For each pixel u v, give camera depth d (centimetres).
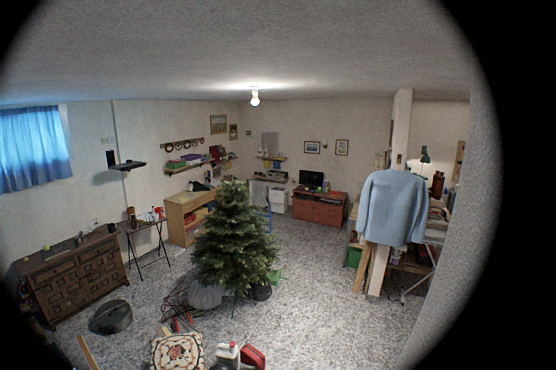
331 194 407.8
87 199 262.1
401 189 198.1
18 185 191.3
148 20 43.8
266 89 213.2
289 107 450.9
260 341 205.1
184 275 300.5
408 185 193.5
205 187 397.6
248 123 509.1
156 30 50.0
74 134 241.5
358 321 218.7
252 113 498.1
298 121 447.5
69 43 51.4
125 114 287.1
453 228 26.2
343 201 392.9
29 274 184.2
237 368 179.4
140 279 291.5
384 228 211.3
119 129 282.8
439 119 321.8
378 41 59.2
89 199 264.1
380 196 207.3
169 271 308.4
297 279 288.0
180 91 208.1
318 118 425.6
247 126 512.2
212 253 216.5
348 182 422.0
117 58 72.7
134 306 246.4
